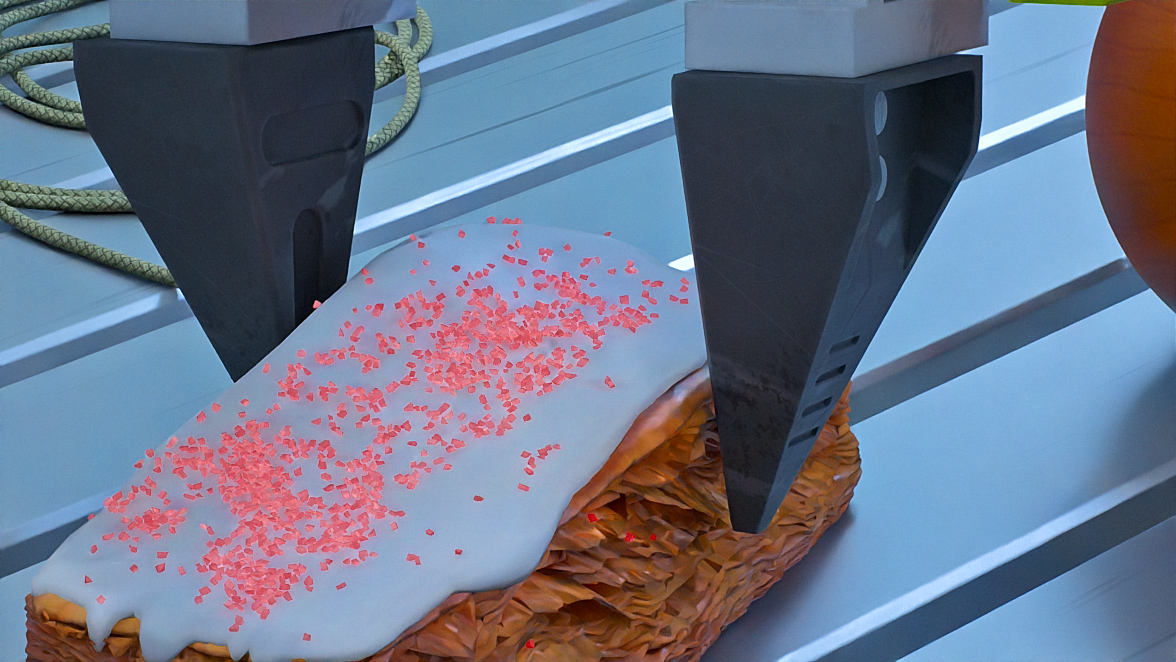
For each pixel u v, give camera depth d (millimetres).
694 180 412
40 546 482
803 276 410
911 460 488
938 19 420
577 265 467
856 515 474
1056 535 469
